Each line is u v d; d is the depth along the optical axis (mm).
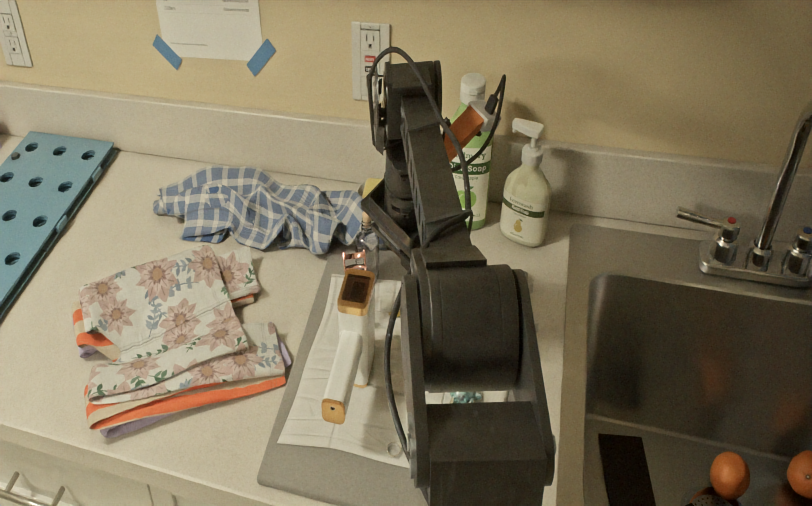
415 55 1243
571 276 1169
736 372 1175
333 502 955
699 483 1208
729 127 1123
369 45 1262
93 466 1089
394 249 973
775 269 1104
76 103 1546
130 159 1546
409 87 770
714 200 1170
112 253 1351
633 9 1085
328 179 1419
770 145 1115
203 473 1016
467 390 491
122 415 1060
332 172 1405
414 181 679
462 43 1203
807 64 1041
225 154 1475
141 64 1457
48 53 1527
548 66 1173
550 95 1196
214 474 1013
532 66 1182
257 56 1351
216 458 1030
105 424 1053
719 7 1044
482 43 1192
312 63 1320
